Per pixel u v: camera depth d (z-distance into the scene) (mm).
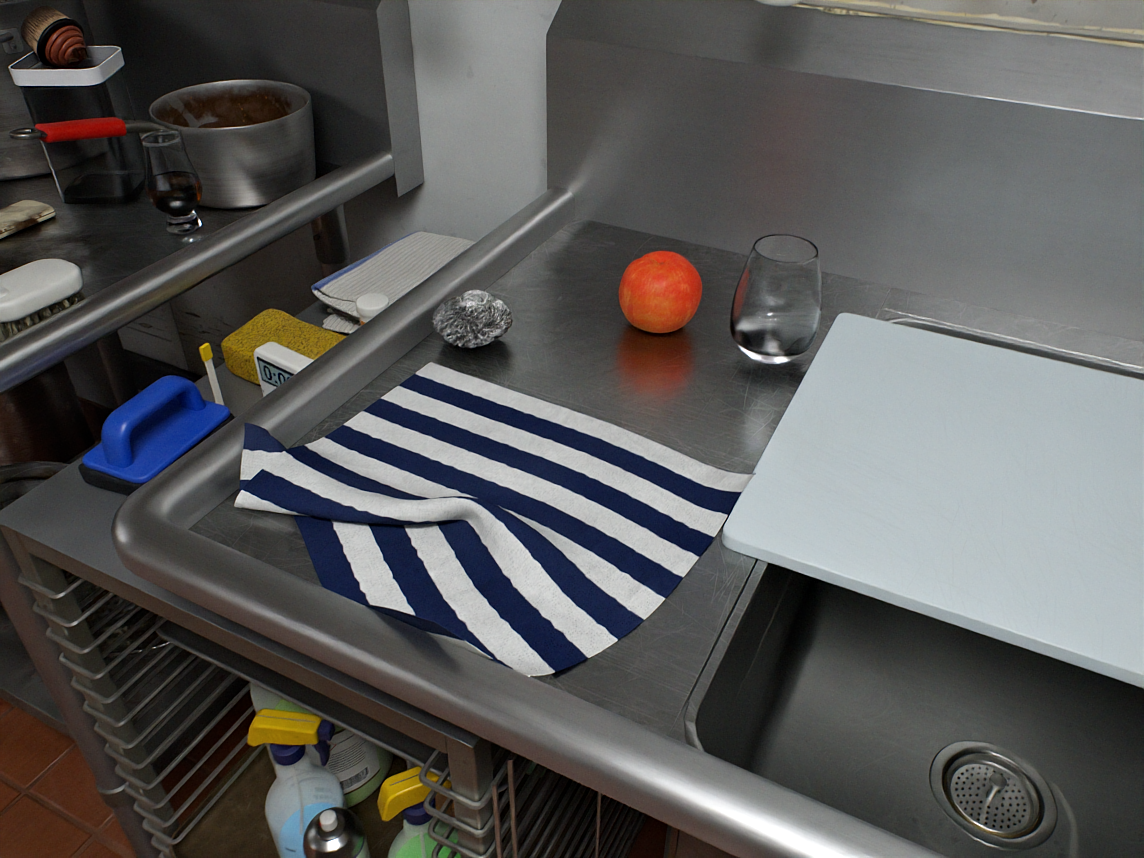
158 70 1377
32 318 918
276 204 1115
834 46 952
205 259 1016
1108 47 871
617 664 609
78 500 863
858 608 1056
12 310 887
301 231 1522
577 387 868
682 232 1118
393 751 892
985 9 910
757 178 1038
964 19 916
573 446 794
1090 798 871
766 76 973
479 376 882
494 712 542
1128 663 598
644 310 910
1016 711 948
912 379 861
